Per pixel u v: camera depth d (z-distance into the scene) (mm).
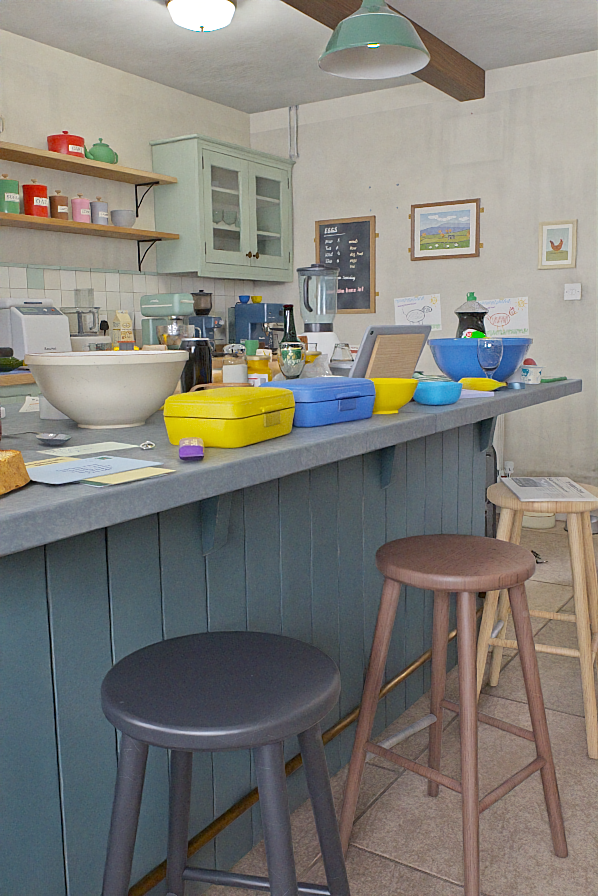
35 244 4017
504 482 2301
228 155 4702
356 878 1653
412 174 4812
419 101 4729
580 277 4379
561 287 4440
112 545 1318
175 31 3838
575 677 2571
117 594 1335
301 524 1789
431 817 1854
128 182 4476
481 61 4343
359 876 1659
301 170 5206
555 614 2381
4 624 1154
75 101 4162
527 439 4653
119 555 1333
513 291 4583
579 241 4358
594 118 4238
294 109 5141
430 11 3636
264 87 4763
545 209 4430
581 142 4287
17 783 1192
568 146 4323
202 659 1127
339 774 2037
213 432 1202
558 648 2130
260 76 4552
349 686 2027
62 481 929
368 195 4981
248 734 933
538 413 4600
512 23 3796
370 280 5026
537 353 4559
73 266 4225
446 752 2134
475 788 1486
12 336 3539
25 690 1193
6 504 839
